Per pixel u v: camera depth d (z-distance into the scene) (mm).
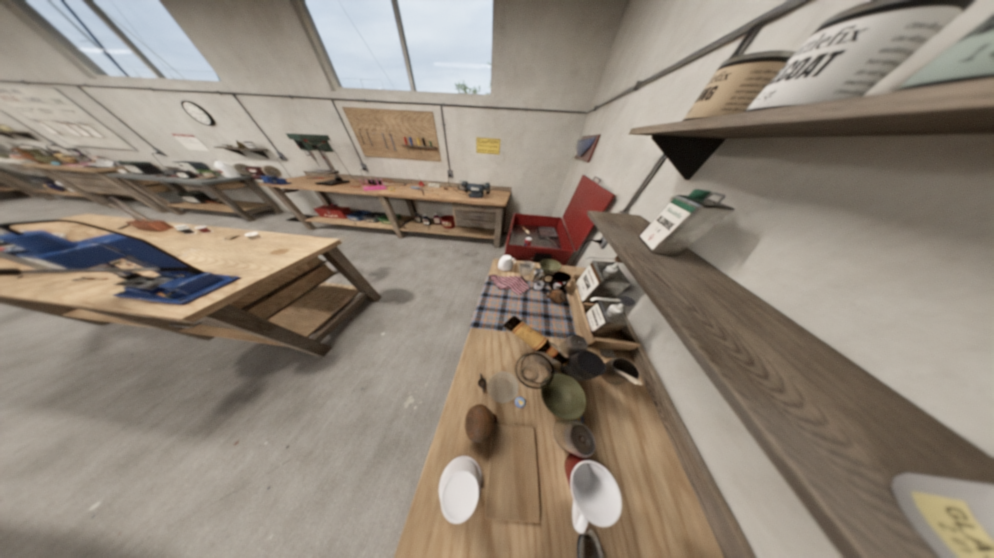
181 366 1221
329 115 2179
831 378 236
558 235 1835
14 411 997
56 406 1023
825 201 311
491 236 2684
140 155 2908
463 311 1733
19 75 2232
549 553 331
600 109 1536
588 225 1182
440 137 2222
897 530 141
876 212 265
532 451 432
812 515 153
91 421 980
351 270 1416
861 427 194
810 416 200
